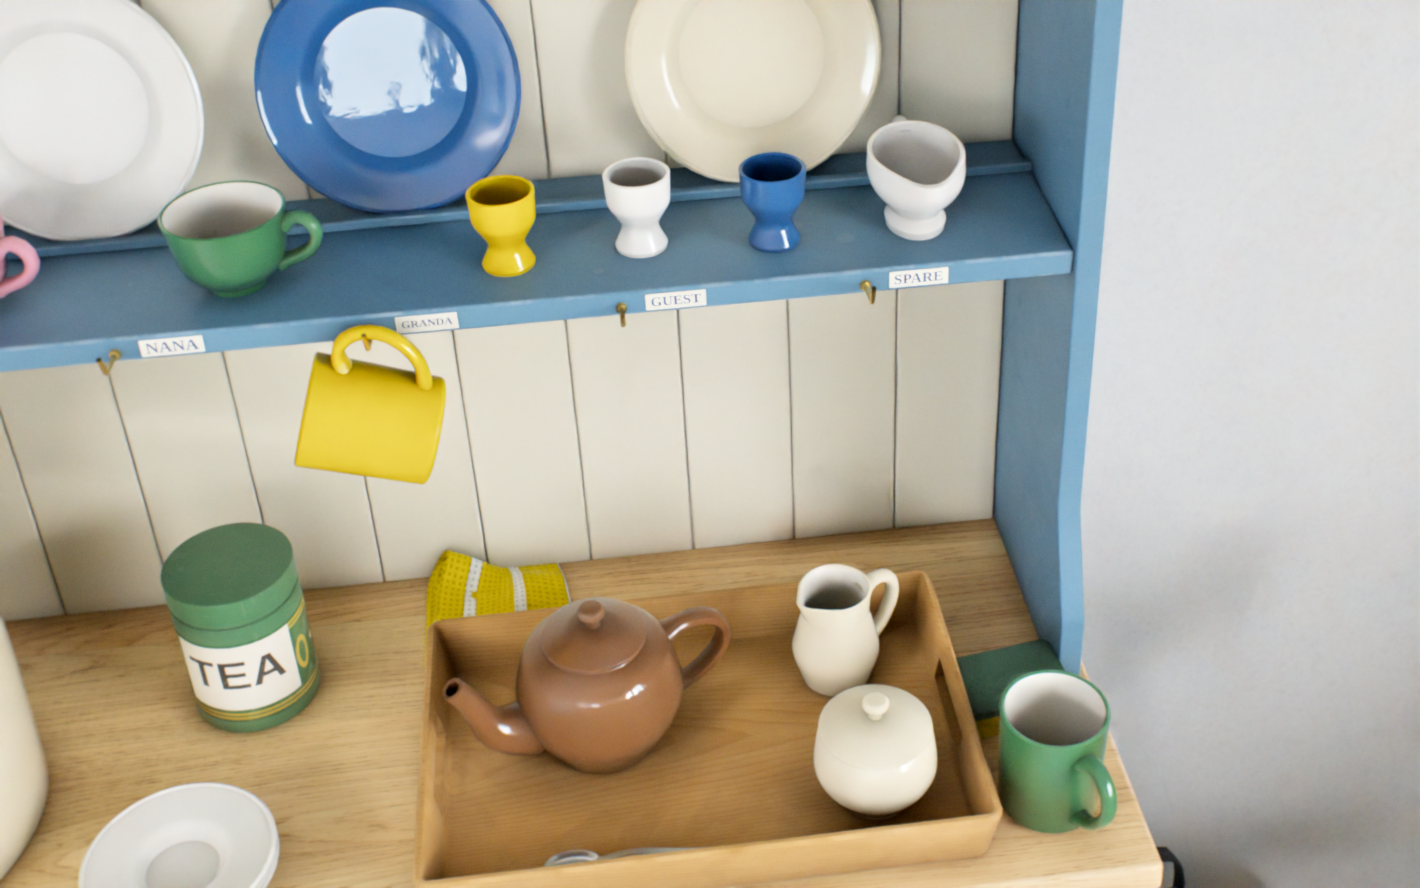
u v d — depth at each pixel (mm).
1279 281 1592
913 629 1526
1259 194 1539
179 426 1492
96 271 1304
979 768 1334
